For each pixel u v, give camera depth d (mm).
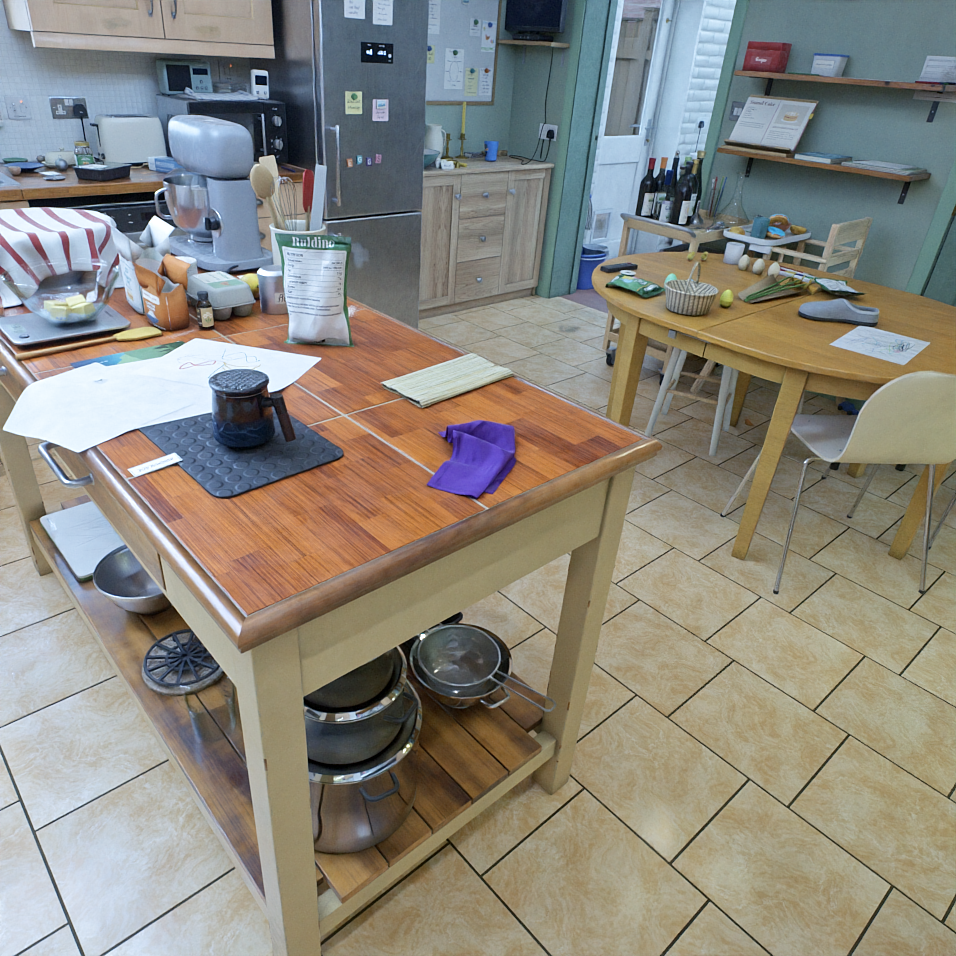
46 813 1534
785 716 1886
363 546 909
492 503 1013
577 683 1469
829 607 2282
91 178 2830
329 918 1223
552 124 4522
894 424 2010
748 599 2292
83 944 1320
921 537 2662
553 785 1623
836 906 1464
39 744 1678
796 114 3345
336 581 847
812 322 2373
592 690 1924
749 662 2050
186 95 3169
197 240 2000
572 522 1193
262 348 1460
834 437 2308
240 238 1872
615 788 1670
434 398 1282
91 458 1059
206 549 884
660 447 1217
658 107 5558
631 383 2604
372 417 1222
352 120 3309
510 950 1355
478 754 1488
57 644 1950
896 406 1963
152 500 969
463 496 1024
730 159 3754
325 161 3307
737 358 2233
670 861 1527
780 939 1402
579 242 4917
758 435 3320
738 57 3574
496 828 1566
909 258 3281
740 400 3312
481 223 4386
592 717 1845
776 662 2056
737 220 3725
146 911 1376
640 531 2586
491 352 4026
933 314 2539
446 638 1663
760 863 1533
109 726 1733
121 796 1578
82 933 1336
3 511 2459
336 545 907
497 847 1529
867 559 2521
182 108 3108
